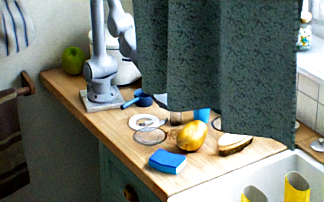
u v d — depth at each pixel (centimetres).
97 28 250.3
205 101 84.9
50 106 291.5
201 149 236.2
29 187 298.6
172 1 80.1
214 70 83.3
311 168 232.5
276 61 73.5
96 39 251.9
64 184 308.5
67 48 278.8
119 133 243.8
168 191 215.3
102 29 251.3
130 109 258.5
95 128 248.3
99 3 247.4
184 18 80.5
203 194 218.7
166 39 88.6
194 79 83.5
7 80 276.4
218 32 81.3
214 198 222.1
